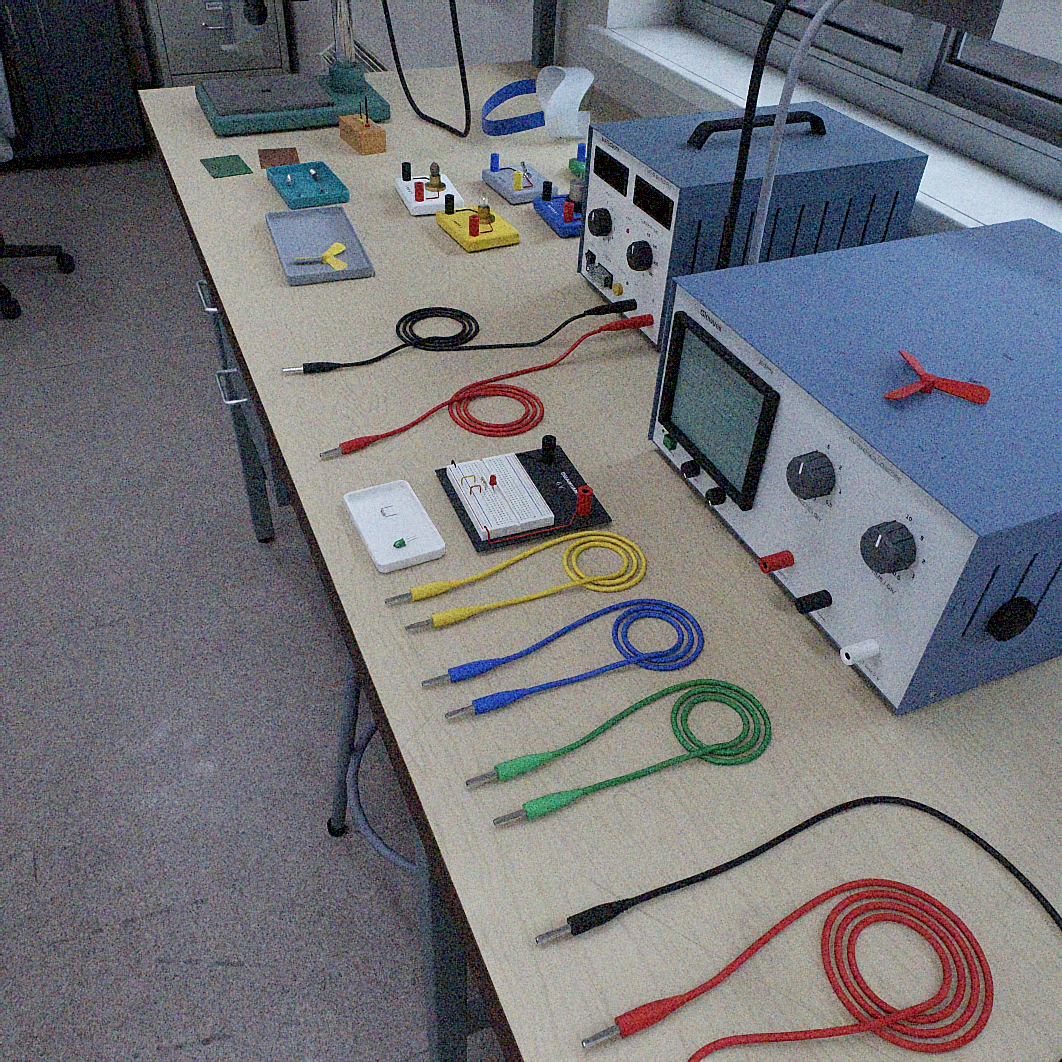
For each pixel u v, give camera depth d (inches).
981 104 42.08
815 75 49.28
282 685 67.19
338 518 26.79
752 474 24.45
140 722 64.27
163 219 128.17
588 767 20.66
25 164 139.87
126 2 147.02
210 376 98.21
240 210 43.23
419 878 34.44
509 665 22.82
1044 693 22.77
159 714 64.84
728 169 31.69
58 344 102.00
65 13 128.59
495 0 71.36
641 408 31.76
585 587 24.94
